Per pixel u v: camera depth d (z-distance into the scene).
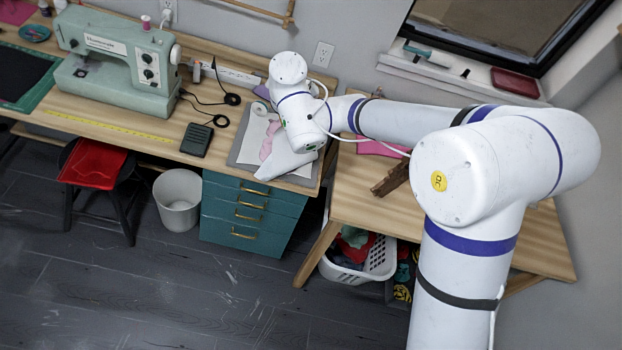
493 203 0.481
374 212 1.387
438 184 0.522
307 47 1.647
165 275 1.877
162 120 1.458
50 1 1.635
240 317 1.849
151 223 2.008
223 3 1.546
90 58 1.434
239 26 1.616
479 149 0.475
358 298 2.043
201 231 1.864
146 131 1.413
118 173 1.620
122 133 1.384
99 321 1.702
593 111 1.598
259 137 1.507
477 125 0.520
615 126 1.477
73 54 1.426
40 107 1.365
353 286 2.075
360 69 1.694
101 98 1.417
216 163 1.406
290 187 1.430
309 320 1.917
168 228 1.998
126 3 1.612
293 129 0.996
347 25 1.541
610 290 1.326
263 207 1.552
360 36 1.570
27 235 1.835
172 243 1.974
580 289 1.438
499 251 0.538
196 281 1.895
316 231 2.212
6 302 1.663
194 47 1.707
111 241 1.909
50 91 1.413
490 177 0.467
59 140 1.975
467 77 1.654
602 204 1.442
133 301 1.779
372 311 2.021
